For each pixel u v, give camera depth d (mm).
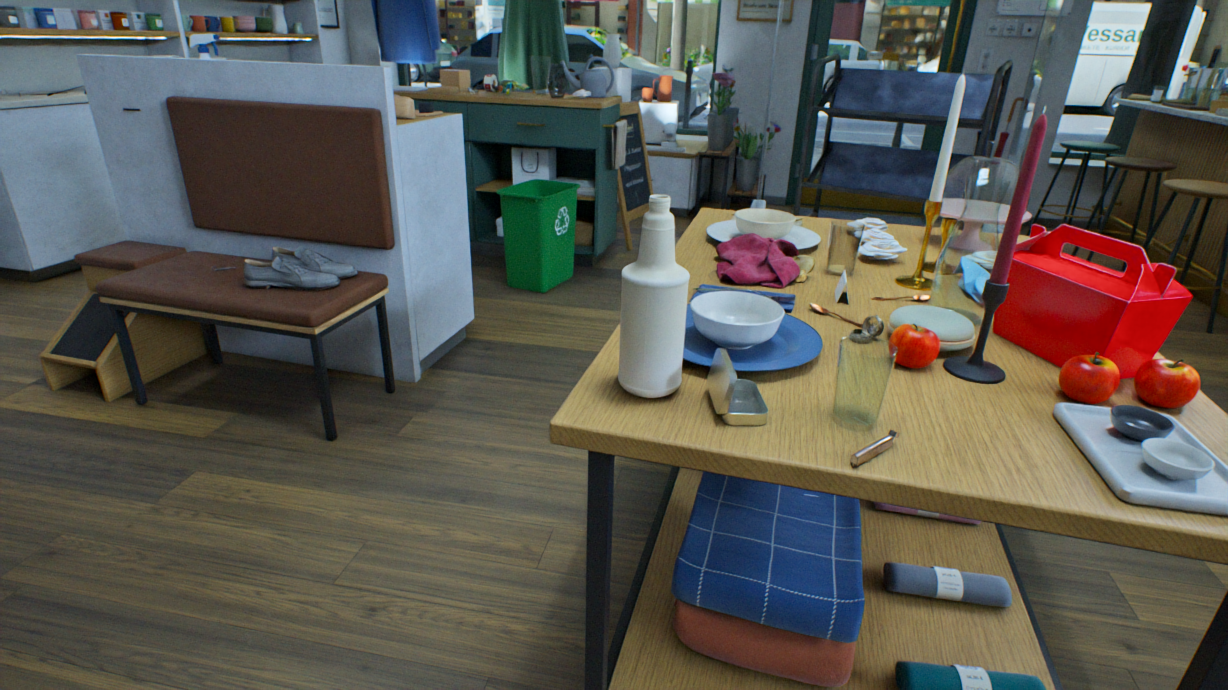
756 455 792
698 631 1149
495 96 3648
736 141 5257
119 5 3975
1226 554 686
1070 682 1416
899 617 1275
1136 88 7443
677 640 1213
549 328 3063
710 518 1215
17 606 1526
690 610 1156
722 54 5212
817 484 781
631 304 858
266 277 2127
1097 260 4302
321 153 2229
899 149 3121
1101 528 711
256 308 2020
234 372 2590
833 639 1072
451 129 2556
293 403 2387
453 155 2597
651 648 1195
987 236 1750
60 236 3464
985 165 2935
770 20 5009
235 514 1834
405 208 2325
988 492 738
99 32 3610
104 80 2403
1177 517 707
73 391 2424
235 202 2398
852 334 1103
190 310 2101
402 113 2386
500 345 2881
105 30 3640
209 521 1806
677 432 834
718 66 5252
